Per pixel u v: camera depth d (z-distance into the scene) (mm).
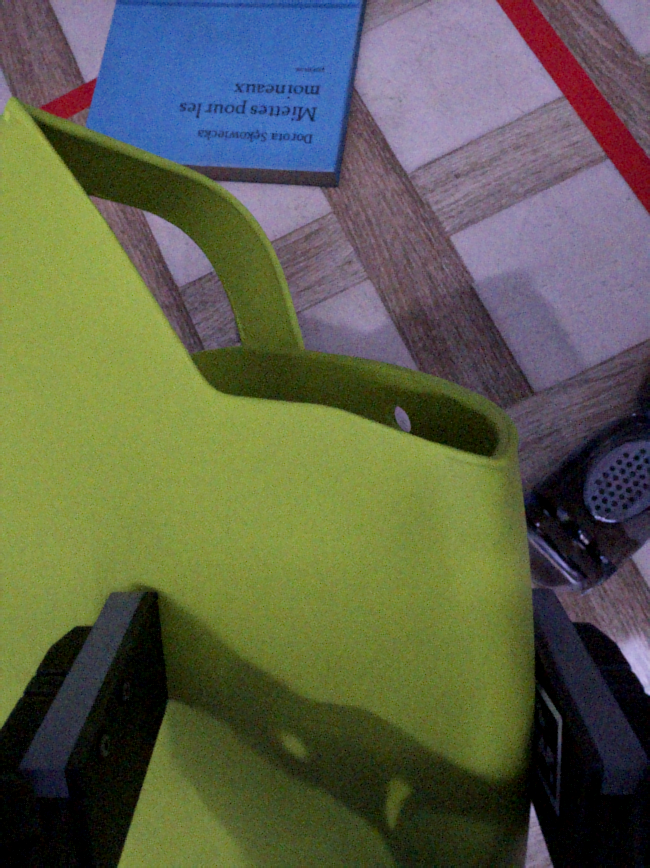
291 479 84
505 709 78
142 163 118
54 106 353
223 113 323
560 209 303
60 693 84
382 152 322
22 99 357
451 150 317
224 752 109
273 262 147
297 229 319
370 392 126
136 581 110
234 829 114
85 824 76
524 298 296
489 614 75
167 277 322
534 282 297
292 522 86
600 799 74
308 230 318
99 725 80
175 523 100
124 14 343
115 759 86
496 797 81
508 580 75
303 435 81
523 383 288
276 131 317
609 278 293
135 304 92
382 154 322
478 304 299
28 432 115
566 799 80
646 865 61
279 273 148
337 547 83
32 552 126
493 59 325
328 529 83
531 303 295
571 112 313
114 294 93
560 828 82
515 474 78
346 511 81
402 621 80
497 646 76
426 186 315
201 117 324
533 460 280
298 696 95
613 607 263
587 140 309
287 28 329
